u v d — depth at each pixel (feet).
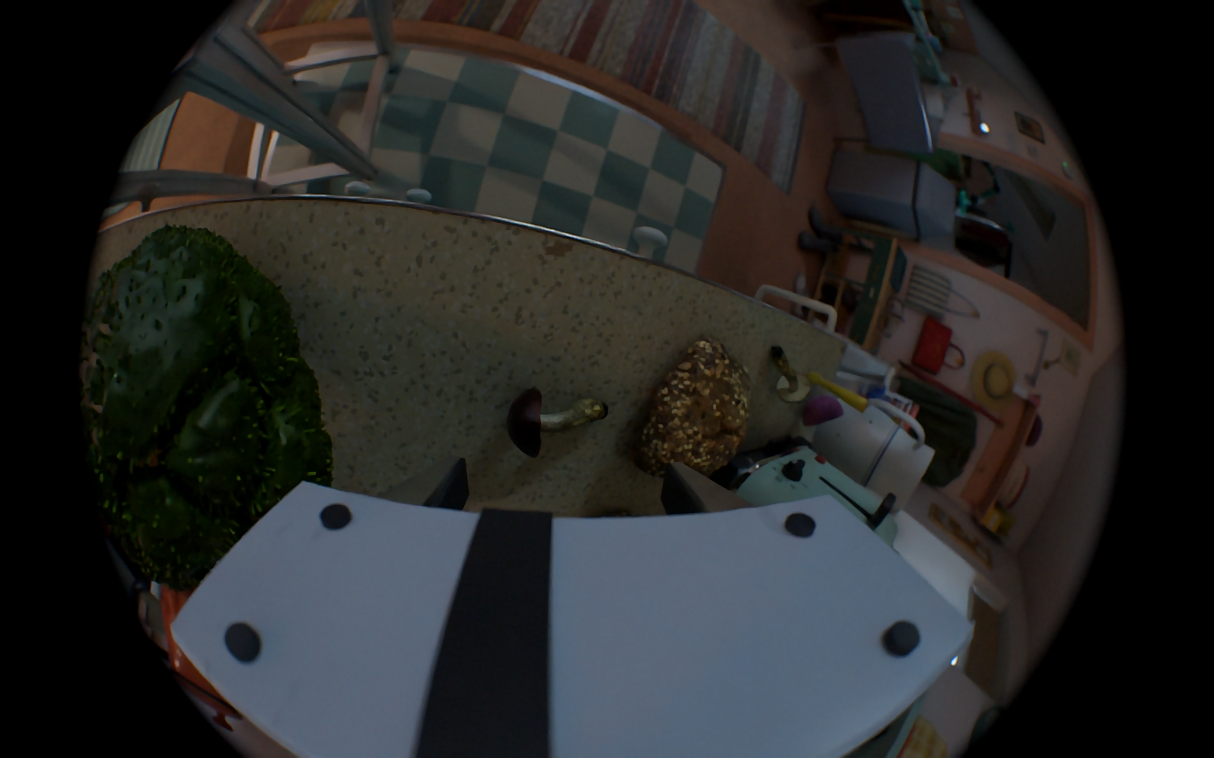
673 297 0.657
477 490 0.632
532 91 2.454
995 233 5.562
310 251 0.322
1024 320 2.268
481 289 0.479
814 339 1.031
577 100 2.686
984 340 3.223
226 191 0.907
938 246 8.629
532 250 0.490
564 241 0.508
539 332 0.557
